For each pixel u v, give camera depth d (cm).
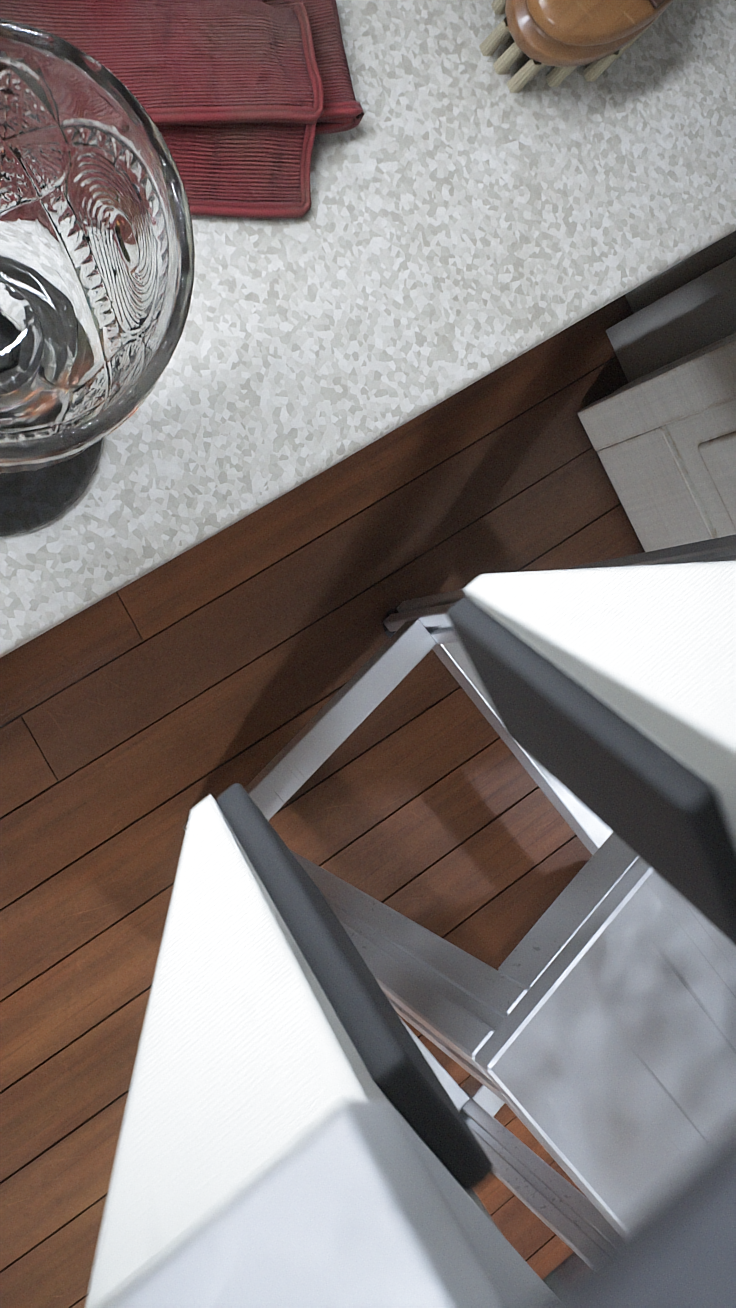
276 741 130.9
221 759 128.7
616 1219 49.7
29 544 35.1
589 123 42.2
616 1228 54.6
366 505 134.9
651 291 142.6
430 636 122.8
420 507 137.4
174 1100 5.3
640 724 6.0
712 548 75.2
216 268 37.2
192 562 127.6
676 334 135.1
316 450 38.4
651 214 43.1
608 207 42.5
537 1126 48.3
